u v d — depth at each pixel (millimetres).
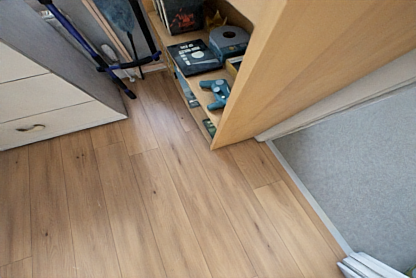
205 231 631
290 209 658
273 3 75
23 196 698
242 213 655
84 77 579
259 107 237
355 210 653
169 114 862
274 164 738
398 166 724
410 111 844
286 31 88
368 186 691
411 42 164
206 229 634
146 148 782
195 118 761
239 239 618
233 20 483
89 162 757
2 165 759
